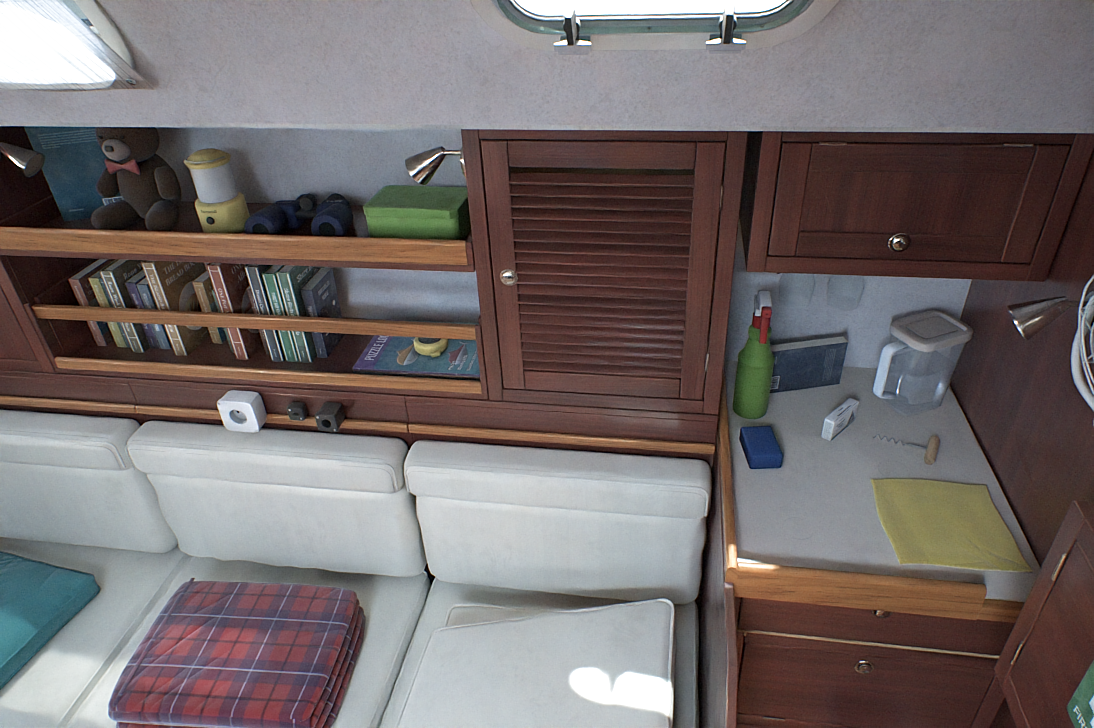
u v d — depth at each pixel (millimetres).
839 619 1225
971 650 1217
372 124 1171
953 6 879
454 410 1545
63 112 1230
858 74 981
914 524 1255
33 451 1664
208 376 1604
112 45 1078
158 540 1813
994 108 1005
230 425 1598
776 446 1390
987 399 1410
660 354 1401
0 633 1591
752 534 1255
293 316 1508
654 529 1523
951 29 907
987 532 1233
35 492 1764
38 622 1633
